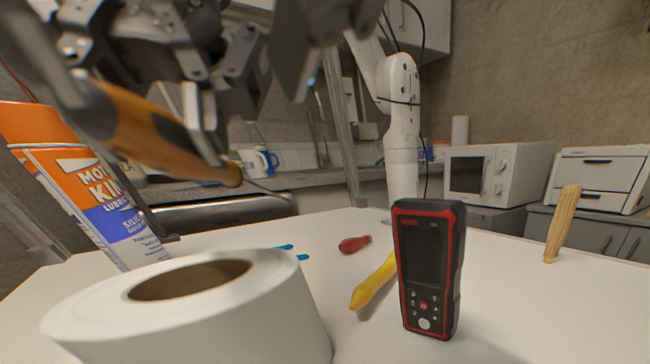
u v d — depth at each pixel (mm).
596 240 1003
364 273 437
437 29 1313
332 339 284
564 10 1062
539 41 1167
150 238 456
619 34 977
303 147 1399
